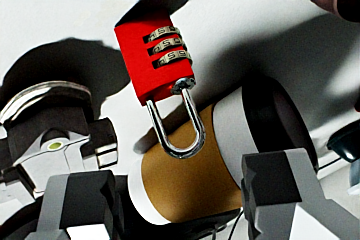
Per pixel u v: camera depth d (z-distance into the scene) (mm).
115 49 140
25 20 104
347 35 210
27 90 120
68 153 142
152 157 224
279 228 83
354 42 222
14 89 132
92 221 74
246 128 188
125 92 172
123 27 126
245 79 213
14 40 109
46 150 132
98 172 83
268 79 202
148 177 222
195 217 232
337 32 201
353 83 296
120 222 91
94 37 128
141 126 214
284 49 197
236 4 145
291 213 80
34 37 113
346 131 423
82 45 128
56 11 107
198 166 203
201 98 213
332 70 252
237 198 208
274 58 203
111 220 81
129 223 292
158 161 219
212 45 167
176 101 204
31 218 250
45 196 78
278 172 83
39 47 118
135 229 307
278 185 80
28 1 98
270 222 81
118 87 166
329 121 379
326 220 74
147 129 221
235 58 186
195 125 122
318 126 379
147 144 242
